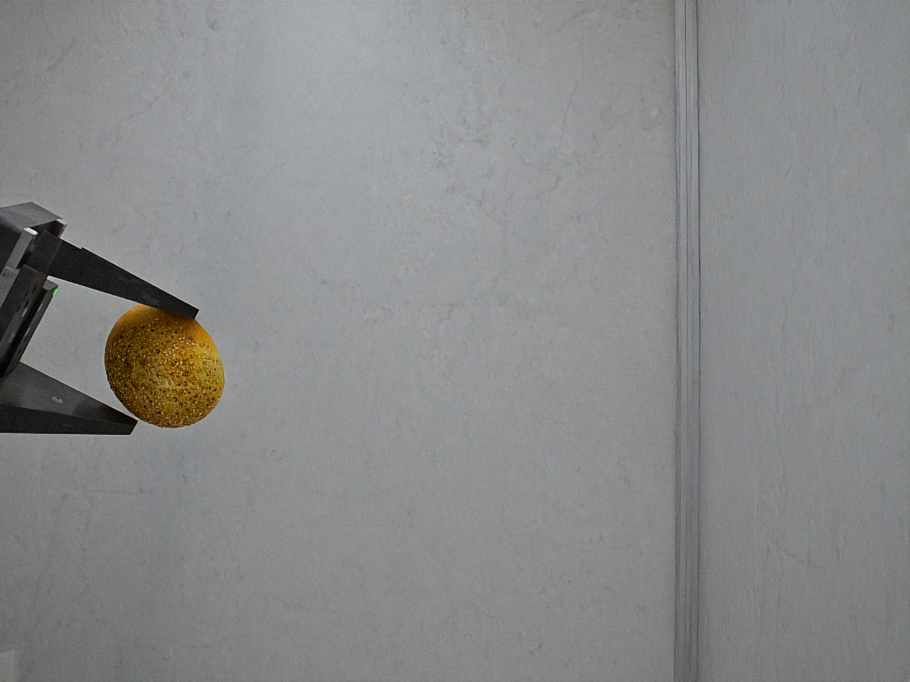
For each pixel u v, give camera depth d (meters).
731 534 0.770
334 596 0.909
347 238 0.929
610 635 0.898
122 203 0.938
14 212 0.423
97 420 0.475
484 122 0.931
